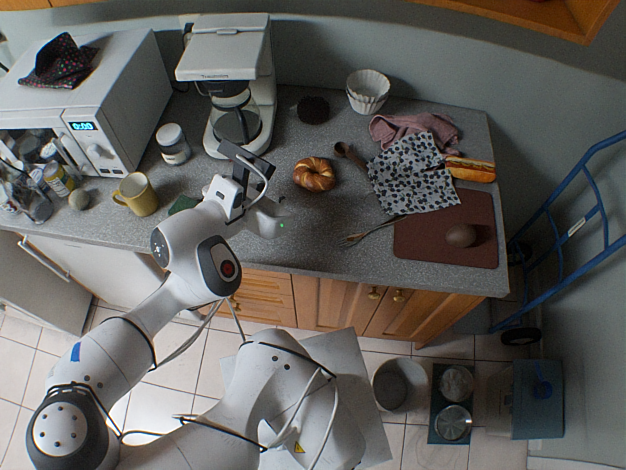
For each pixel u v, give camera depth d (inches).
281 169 40.85
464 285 34.86
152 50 38.45
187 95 46.50
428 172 39.49
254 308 56.58
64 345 66.47
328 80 45.79
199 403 62.72
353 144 42.43
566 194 56.75
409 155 39.98
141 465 15.57
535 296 68.02
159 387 63.76
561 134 45.62
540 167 52.58
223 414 18.69
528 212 63.50
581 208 55.25
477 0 22.39
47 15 37.90
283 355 21.52
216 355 66.72
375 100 40.12
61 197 38.90
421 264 35.87
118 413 61.13
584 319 50.71
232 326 69.20
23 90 33.45
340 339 36.86
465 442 58.94
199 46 32.55
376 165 40.06
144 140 41.14
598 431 41.47
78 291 65.11
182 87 47.27
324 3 36.04
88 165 38.31
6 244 45.09
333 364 35.75
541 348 62.40
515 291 71.79
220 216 28.07
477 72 40.48
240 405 19.09
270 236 30.83
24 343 66.11
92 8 37.29
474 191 39.47
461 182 40.20
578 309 52.91
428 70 41.84
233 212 28.62
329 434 19.36
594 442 41.70
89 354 18.94
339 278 36.44
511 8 22.27
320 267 35.78
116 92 33.48
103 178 40.70
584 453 43.07
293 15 37.87
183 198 37.78
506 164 53.73
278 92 46.37
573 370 50.91
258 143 40.51
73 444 13.53
